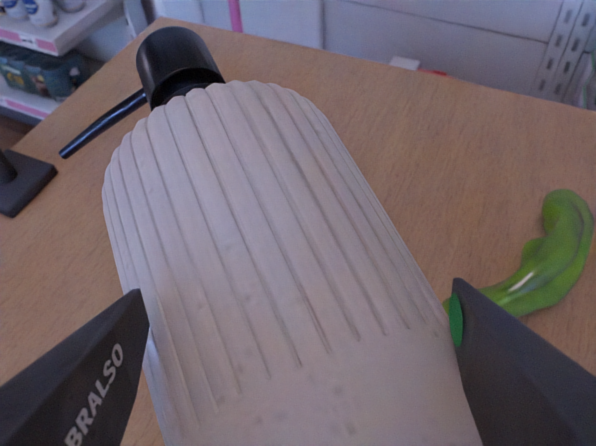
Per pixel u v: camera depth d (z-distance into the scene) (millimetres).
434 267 388
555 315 358
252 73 551
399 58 1079
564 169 445
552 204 376
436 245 400
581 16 898
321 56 565
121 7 1402
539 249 349
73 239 420
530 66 1010
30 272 401
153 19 1619
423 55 1101
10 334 368
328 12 1129
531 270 339
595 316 356
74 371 80
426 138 476
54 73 1411
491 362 83
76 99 537
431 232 408
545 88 1028
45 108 1491
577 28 916
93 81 556
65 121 516
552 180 437
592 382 70
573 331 350
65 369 79
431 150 466
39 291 390
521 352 78
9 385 76
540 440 70
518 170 446
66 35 1251
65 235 423
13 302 385
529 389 72
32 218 436
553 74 999
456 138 475
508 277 356
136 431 321
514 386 76
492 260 389
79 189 455
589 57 884
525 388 73
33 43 1263
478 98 509
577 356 339
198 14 1218
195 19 1230
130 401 98
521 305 336
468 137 475
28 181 447
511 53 1008
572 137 469
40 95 1502
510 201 425
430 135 479
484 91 516
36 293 389
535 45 975
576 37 928
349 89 527
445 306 342
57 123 514
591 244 394
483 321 86
